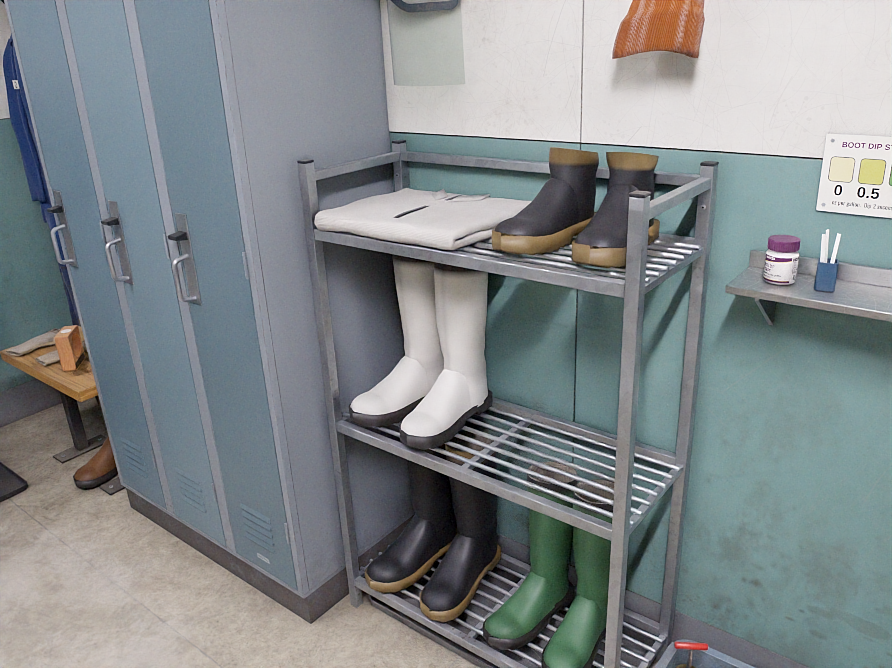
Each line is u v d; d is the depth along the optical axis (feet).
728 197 4.422
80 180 6.305
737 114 4.232
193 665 6.020
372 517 6.763
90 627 6.459
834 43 3.810
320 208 5.496
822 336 4.341
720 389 4.864
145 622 6.495
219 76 4.688
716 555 5.303
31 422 10.115
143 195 5.731
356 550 6.384
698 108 4.359
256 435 5.842
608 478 4.971
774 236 4.115
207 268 5.495
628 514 4.370
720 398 4.885
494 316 5.872
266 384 5.507
